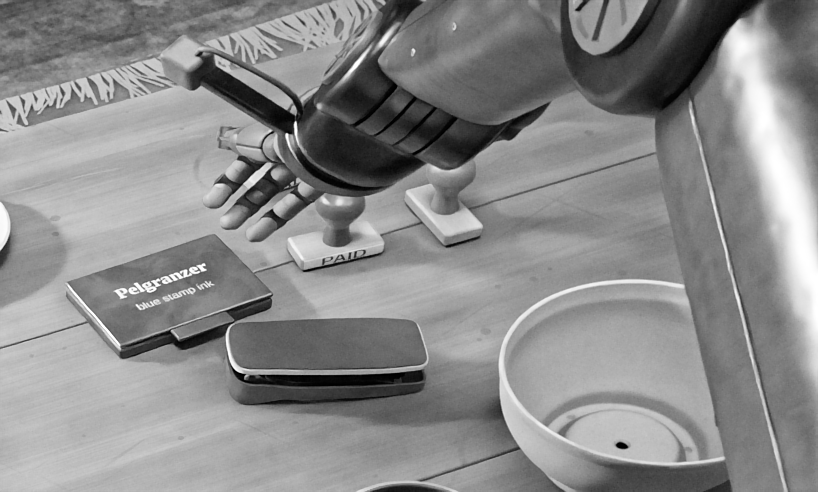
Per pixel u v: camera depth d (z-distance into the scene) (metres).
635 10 0.471
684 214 0.461
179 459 1.149
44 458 1.153
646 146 1.325
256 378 1.156
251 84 1.387
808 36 0.431
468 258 1.257
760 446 0.414
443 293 1.236
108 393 1.187
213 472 1.141
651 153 1.321
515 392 1.117
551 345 1.128
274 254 1.266
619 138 1.332
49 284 1.254
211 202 1.002
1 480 1.143
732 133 0.440
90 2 2.866
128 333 1.197
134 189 1.314
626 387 1.152
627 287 1.102
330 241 1.243
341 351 1.151
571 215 1.281
